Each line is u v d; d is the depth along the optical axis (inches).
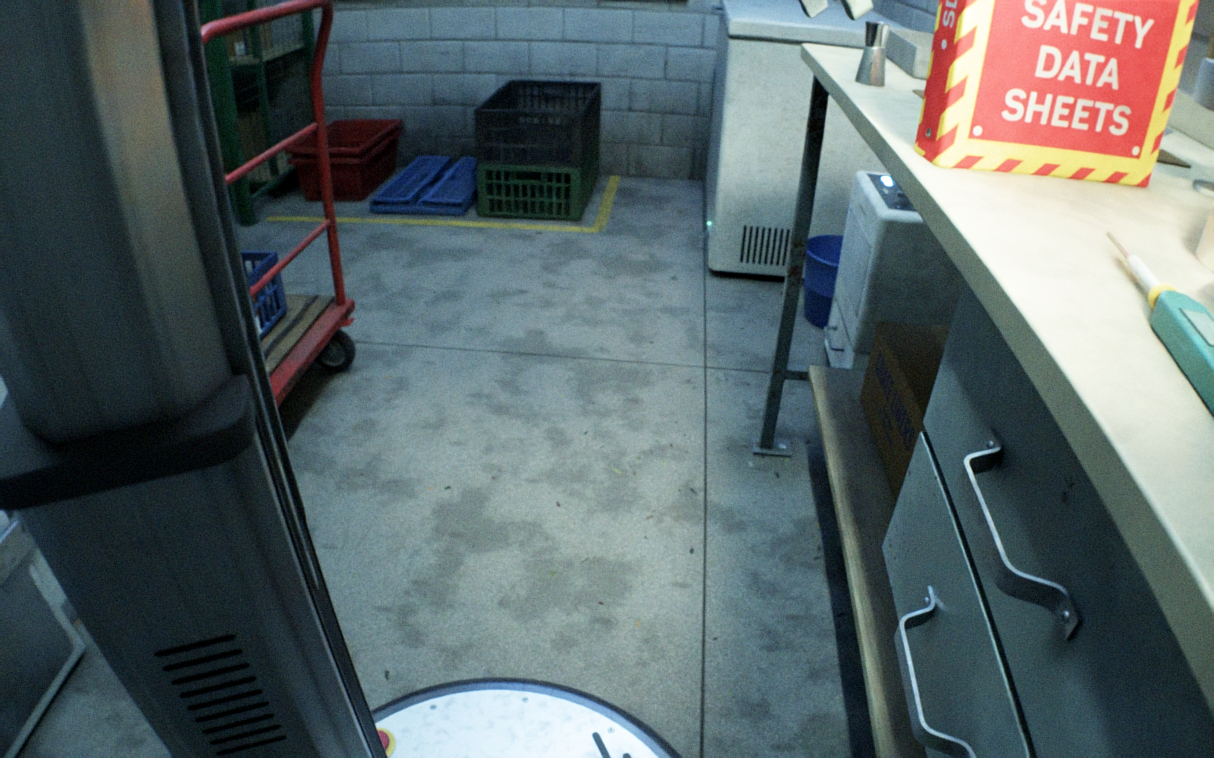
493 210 116.11
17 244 8.13
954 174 24.73
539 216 113.97
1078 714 12.75
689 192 127.51
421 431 69.50
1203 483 10.96
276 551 12.61
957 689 18.82
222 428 10.30
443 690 35.47
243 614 12.17
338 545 56.84
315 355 67.56
